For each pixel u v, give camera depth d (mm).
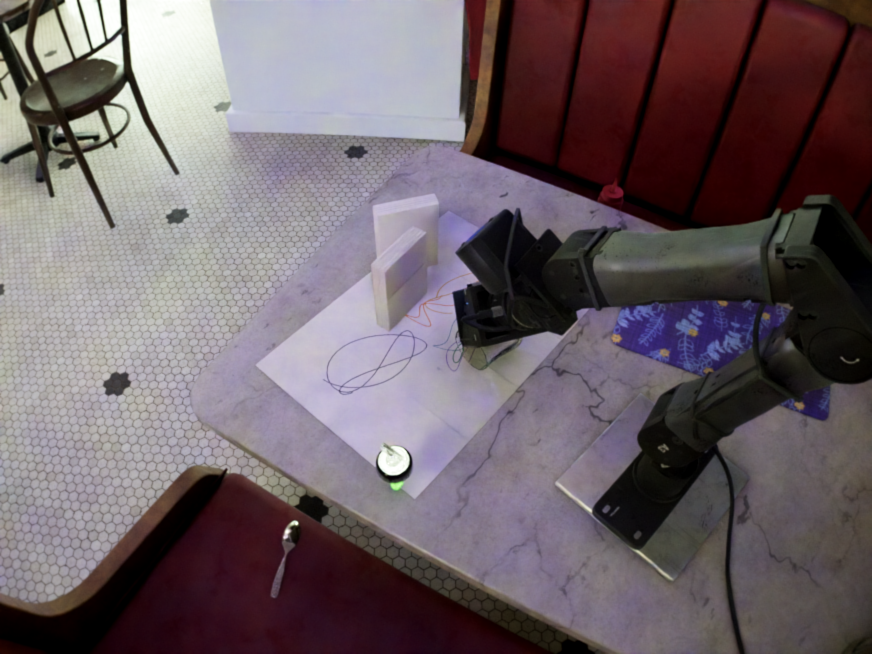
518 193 1088
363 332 891
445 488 748
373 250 993
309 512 1489
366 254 988
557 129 1477
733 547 700
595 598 666
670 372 859
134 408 1651
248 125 2422
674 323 912
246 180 2261
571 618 652
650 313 922
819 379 459
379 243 901
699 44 1166
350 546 986
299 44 2152
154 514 953
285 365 853
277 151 2372
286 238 2071
